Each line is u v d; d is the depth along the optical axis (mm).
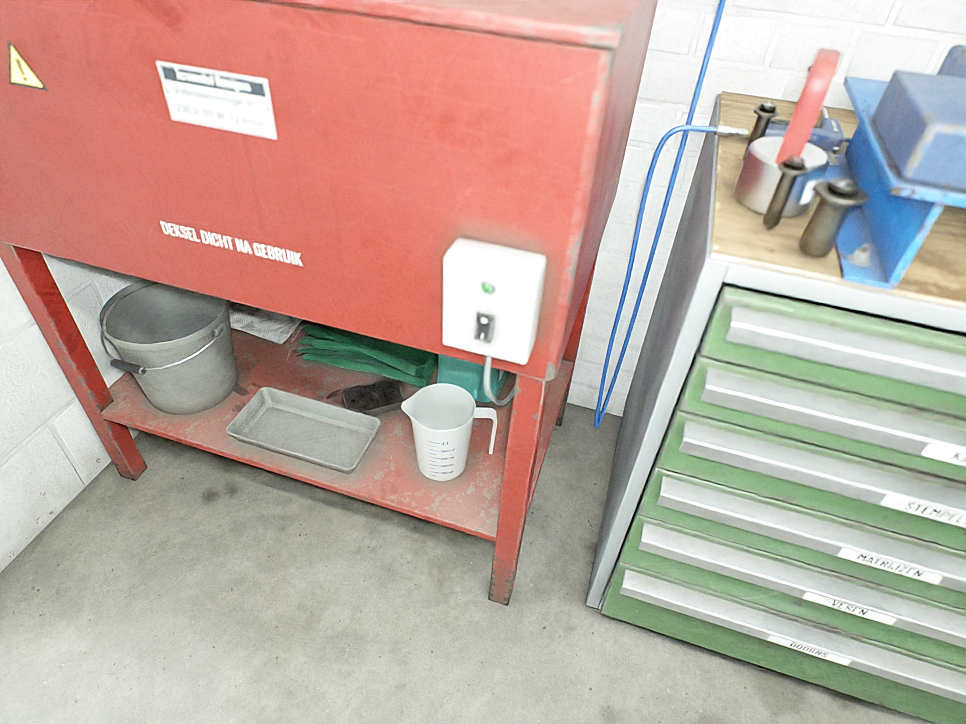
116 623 1090
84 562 1174
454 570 1199
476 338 662
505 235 633
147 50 628
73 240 856
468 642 1096
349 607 1133
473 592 1167
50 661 1038
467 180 607
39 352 1115
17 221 869
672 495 776
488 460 1137
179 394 1138
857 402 638
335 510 1288
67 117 718
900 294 578
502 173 590
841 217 573
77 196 797
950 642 781
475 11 505
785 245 629
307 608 1128
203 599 1131
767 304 602
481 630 1113
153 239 804
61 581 1143
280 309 812
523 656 1082
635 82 859
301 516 1273
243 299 822
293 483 1334
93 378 1140
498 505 1064
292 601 1136
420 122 584
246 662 1052
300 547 1220
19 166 796
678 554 842
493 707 1018
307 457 1078
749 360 647
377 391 1229
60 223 842
